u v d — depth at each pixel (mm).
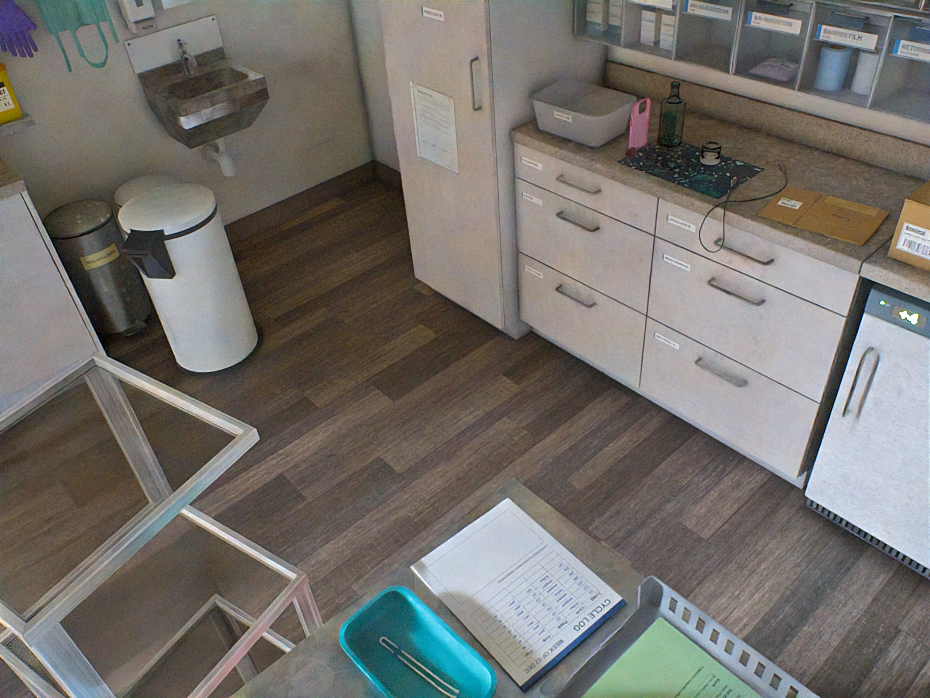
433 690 1117
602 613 1186
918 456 1983
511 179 2683
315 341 3241
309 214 4089
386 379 3019
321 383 3031
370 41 3785
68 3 2888
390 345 3181
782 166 2208
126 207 2813
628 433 2698
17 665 1319
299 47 3696
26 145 3089
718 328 2300
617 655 1136
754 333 2205
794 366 2153
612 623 1180
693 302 2327
